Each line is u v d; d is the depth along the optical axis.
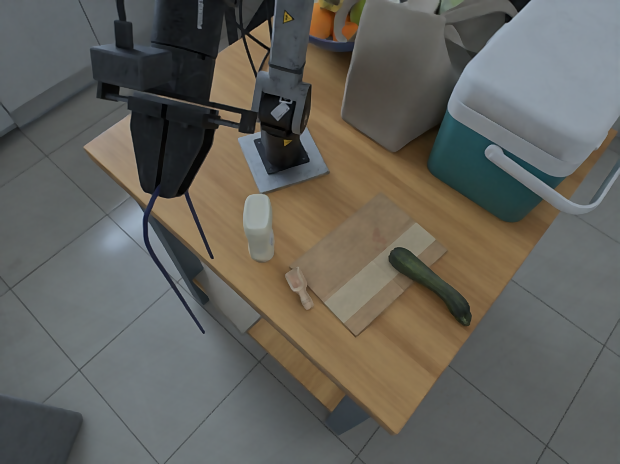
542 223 0.828
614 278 1.754
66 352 1.586
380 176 0.872
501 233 0.817
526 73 0.661
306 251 0.793
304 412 1.505
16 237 1.798
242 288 0.759
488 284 0.769
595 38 0.700
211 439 1.462
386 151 0.902
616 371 1.585
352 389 0.684
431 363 0.704
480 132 0.712
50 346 1.596
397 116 0.837
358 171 0.877
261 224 0.653
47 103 2.085
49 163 1.972
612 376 1.576
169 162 0.401
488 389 1.549
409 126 0.839
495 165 0.742
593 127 0.613
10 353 1.582
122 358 1.580
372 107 0.867
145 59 0.308
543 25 0.712
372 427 1.486
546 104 0.632
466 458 1.447
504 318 1.671
